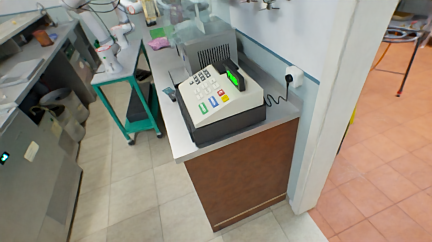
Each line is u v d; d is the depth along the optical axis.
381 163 1.666
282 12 0.858
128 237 1.485
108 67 1.714
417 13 3.372
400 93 2.198
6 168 1.235
